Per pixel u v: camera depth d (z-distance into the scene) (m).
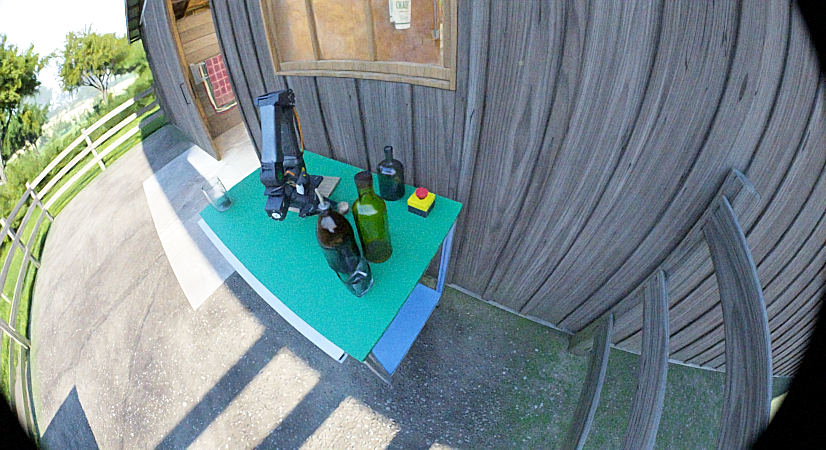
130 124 6.594
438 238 0.748
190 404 0.807
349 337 0.529
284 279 0.659
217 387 0.951
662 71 0.335
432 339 1.255
